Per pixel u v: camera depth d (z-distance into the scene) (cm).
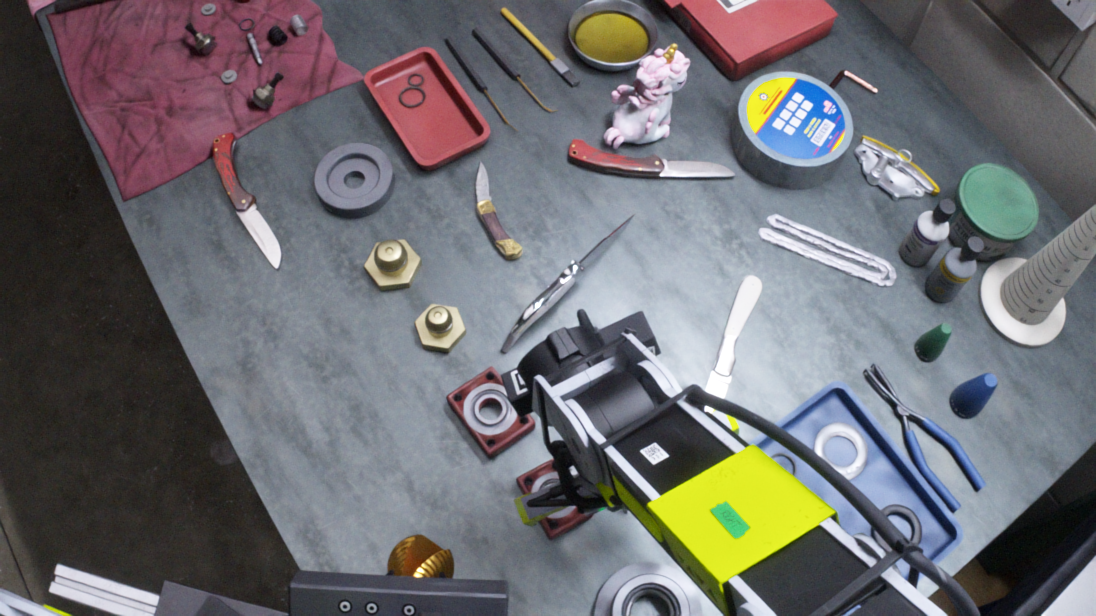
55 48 111.8
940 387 94.8
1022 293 94.6
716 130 108.3
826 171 103.0
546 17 115.2
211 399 91.6
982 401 90.0
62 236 201.3
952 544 85.4
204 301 96.4
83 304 193.9
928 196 105.4
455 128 106.8
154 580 168.7
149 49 111.2
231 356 93.8
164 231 100.0
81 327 191.5
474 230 101.2
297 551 85.3
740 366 95.2
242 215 100.2
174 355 189.5
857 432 91.8
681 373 94.7
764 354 95.9
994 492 89.8
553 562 85.9
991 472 90.7
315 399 92.1
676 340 96.3
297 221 101.1
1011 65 107.1
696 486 48.8
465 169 104.7
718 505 47.0
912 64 114.5
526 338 95.8
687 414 55.1
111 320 192.5
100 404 184.0
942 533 87.5
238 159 104.5
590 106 109.2
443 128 106.7
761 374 94.9
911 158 103.8
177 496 176.3
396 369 93.8
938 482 89.0
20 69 223.2
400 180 103.8
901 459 89.1
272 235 99.5
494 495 88.5
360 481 88.6
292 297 97.0
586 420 56.6
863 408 91.4
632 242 101.2
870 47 115.4
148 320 192.8
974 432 92.6
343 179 102.4
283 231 100.5
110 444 180.3
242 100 107.9
